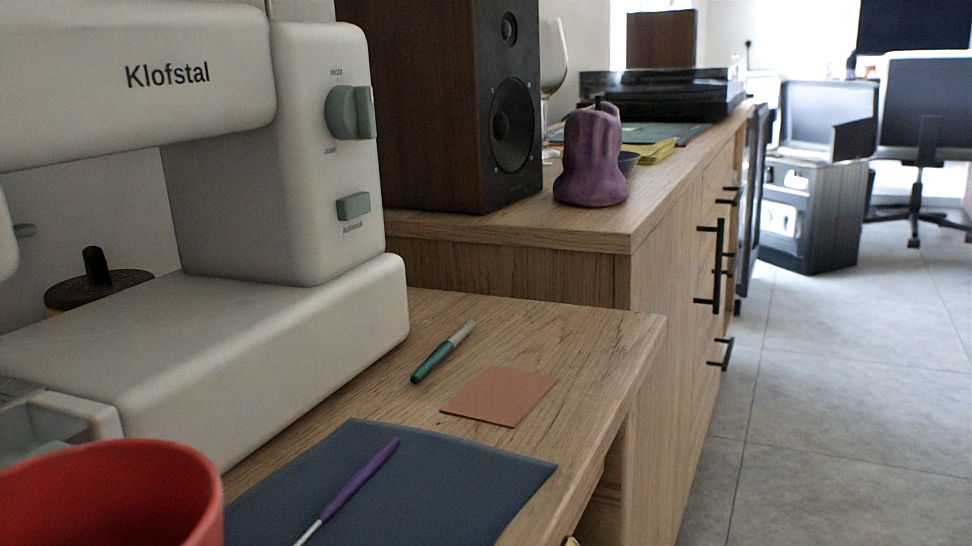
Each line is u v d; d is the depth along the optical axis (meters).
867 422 1.832
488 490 0.403
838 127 2.761
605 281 0.744
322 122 0.495
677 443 1.176
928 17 3.592
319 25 0.492
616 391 0.513
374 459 0.424
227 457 0.417
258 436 0.440
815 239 2.894
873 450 1.708
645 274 0.800
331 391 0.510
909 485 1.568
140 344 0.418
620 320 0.644
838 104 3.045
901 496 1.532
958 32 3.554
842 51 3.960
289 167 0.480
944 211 3.911
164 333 0.434
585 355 0.575
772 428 1.828
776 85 3.775
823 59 4.011
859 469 1.636
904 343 2.284
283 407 0.460
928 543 1.386
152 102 0.377
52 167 0.631
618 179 0.833
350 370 0.527
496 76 0.787
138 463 0.287
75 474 0.283
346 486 0.399
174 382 0.378
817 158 3.079
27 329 0.451
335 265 0.523
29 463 0.275
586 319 0.650
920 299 2.650
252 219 0.506
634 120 1.719
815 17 3.965
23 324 0.619
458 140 0.783
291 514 0.389
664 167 1.064
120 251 0.703
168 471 0.284
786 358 2.221
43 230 0.628
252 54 0.441
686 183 1.006
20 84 0.312
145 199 0.725
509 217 0.796
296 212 0.490
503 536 0.366
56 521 0.281
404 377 0.551
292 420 0.472
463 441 0.455
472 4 0.728
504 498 0.395
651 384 0.898
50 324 0.458
